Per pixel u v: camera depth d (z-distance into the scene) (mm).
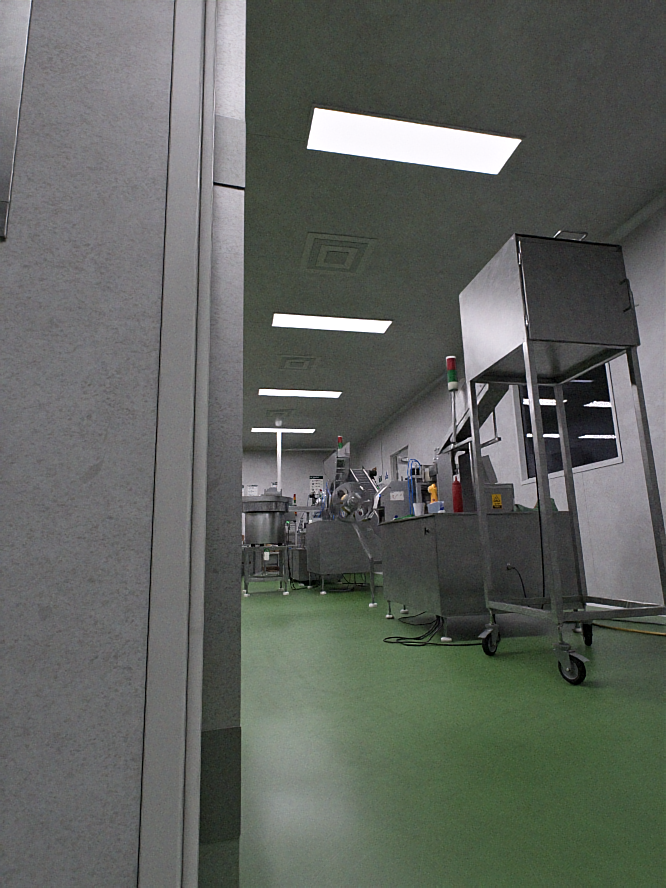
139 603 474
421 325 5122
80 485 484
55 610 458
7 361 492
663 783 1023
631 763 1119
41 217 528
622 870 758
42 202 531
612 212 3443
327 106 2540
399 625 3162
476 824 894
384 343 5548
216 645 582
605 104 2588
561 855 798
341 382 6814
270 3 2063
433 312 4844
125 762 446
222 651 583
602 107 2605
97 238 536
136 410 508
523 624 3060
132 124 570
